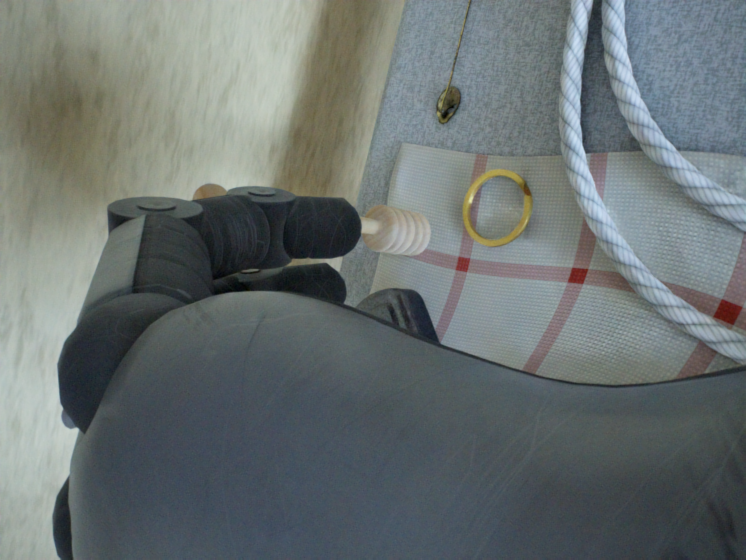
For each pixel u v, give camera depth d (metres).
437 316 0.257
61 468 0.324
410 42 0.280
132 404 0.055
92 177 0.295
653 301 0.188
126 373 0.058
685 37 0.195
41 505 0.322
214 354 0.053
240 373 0.051
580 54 0.214
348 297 0.297
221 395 0.050
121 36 0.286
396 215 0.249
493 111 0.245
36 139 0.273
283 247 0.129
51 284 0.294
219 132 0.336
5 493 0.306
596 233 0.203
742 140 0.182
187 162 0.328
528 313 0.227
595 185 0.211
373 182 0.290
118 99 0.293
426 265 0.263
